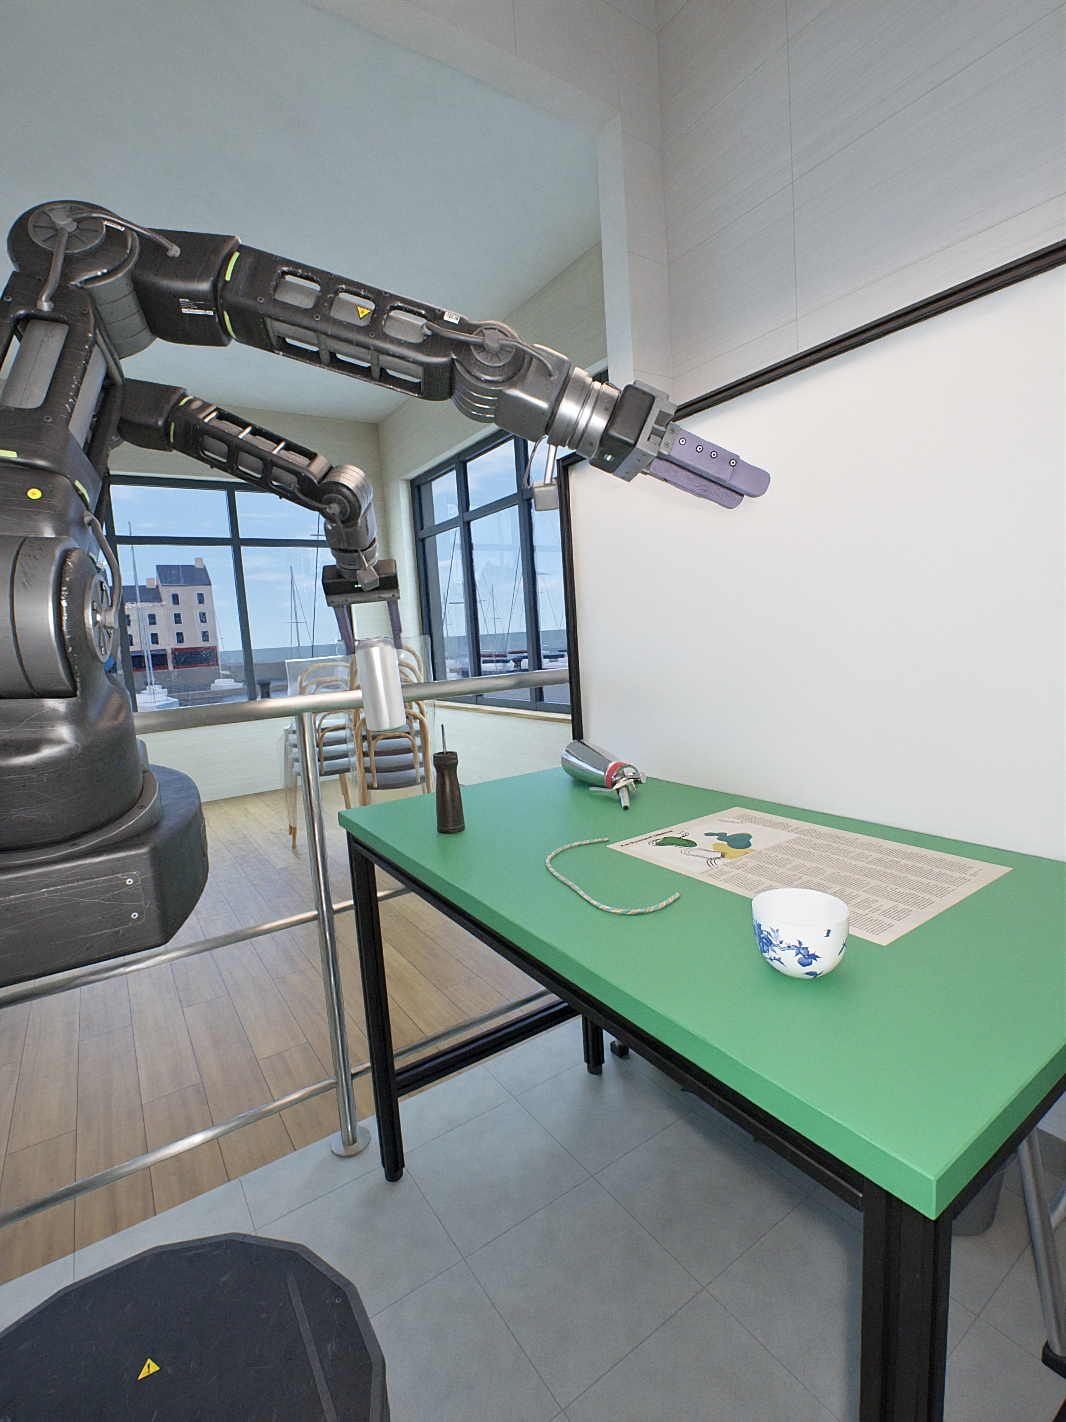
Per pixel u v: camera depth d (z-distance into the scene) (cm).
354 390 484.2
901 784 95.6
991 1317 99.9
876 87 128.7
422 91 221.3
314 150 245.0
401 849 102.2
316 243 303.1
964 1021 50.2
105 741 45.6
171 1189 135.7
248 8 186.7
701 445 57.4
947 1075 44.4
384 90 219.8
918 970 57.9
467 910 83.7
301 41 198.8
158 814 52.4
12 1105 164.5
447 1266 115.4
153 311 53.6
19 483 42.6
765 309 155.6
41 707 42.4
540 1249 117.6
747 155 154.2
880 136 129.4
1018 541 79.8
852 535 97.4
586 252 324.6
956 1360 94.3
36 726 42.5
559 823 110.8
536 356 55.4
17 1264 119.4
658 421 58.0
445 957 231.2
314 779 135.7
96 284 49.5
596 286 321.7
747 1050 48.7
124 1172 120.4
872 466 93.7
